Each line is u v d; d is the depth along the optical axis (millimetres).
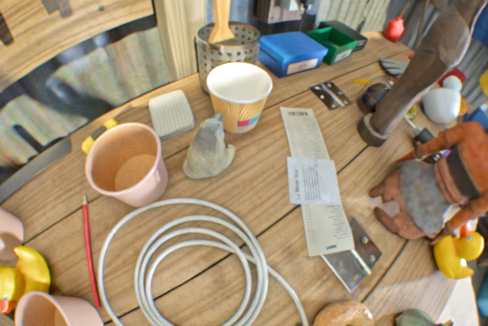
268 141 314
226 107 261
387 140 333
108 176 246
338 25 508
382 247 234
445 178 162
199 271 219
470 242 154
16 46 156
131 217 245
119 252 221
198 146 241
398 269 215
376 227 249
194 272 217
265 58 399
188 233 240
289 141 314
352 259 225
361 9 656
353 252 224
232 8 422
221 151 256
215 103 272
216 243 230
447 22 115
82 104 380
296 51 363
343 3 591
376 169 298
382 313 186
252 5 430
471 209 129
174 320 187
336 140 323
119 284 201
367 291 204
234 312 196
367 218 256
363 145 321
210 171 260
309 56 376
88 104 386
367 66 468
